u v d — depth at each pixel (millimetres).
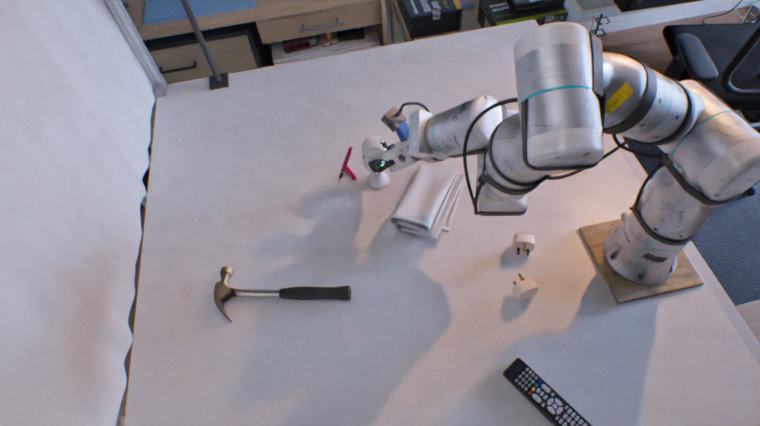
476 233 1224
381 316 1112
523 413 978
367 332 1092
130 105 1383
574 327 1073
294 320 1118
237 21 1736
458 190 1260
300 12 1758
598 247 1168
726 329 1053
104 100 1223
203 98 1567
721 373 1002
